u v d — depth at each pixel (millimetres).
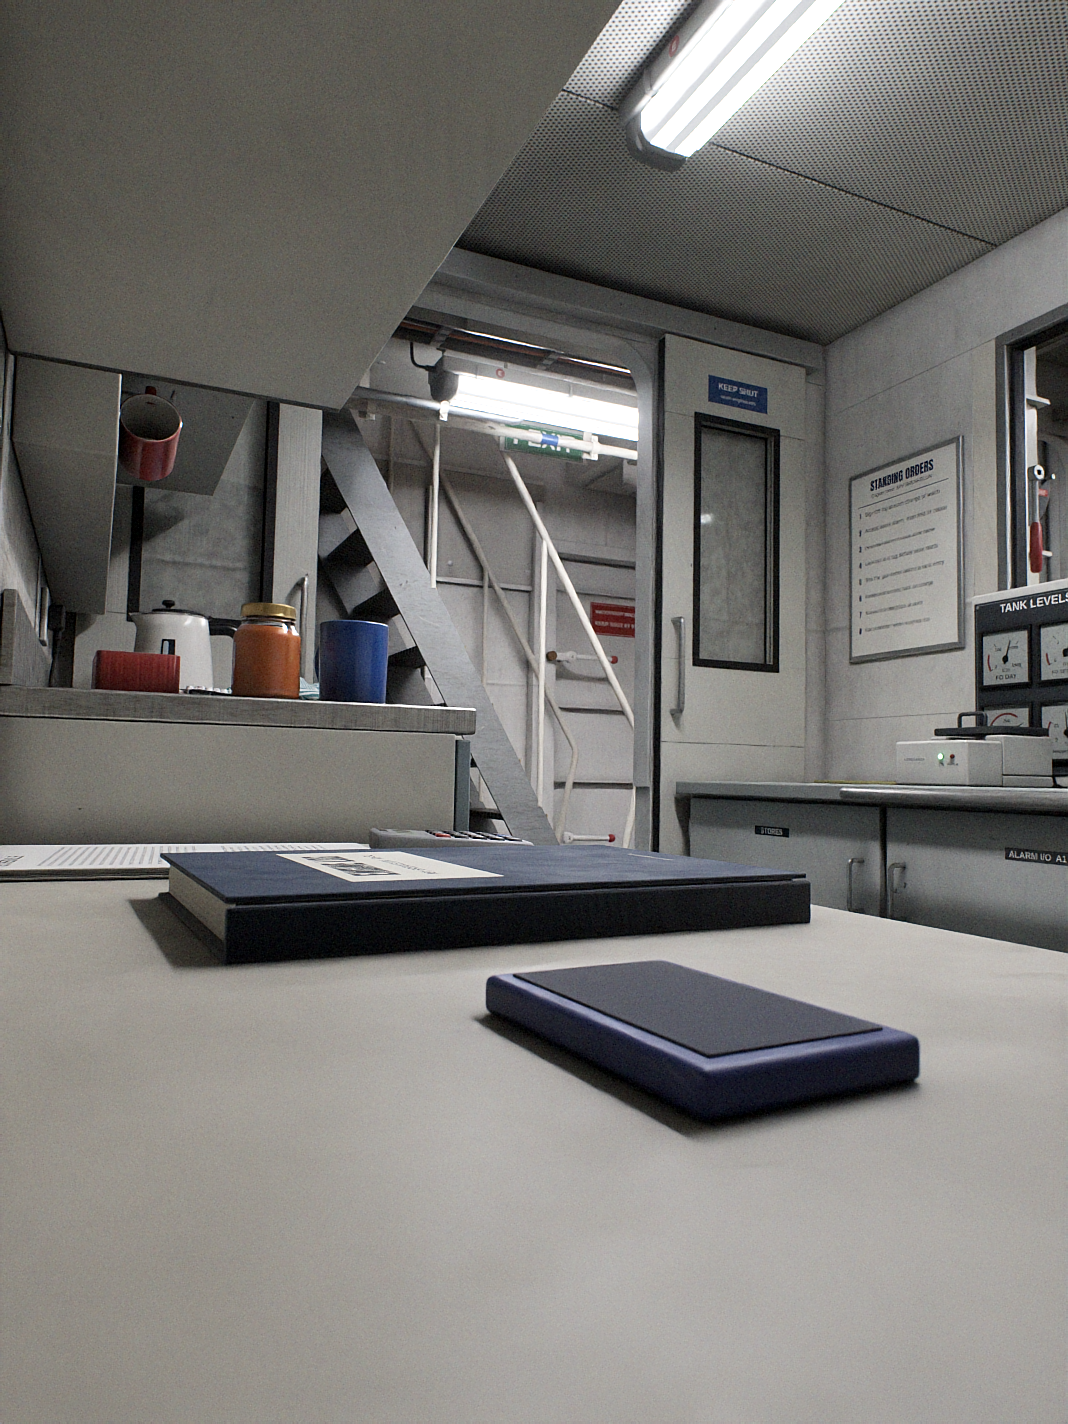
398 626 4394
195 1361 120
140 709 935
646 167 2027
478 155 556
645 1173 180
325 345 808
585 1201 168
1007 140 1921
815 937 456
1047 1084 239
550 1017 263
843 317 2665
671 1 1593
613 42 1685
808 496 2794
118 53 482
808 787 2004
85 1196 166
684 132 1753
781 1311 134
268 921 372
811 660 2768
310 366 850
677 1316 133
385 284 705
